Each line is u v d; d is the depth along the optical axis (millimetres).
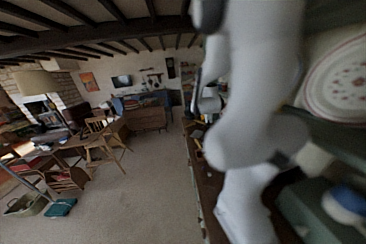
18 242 937
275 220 350
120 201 1274
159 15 1533
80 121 2046
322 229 244
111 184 1498
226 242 317
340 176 307
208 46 343
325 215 257
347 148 198
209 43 334
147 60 3762
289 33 134
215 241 322
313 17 205
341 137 229
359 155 180
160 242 917
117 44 2589
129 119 2326
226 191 339
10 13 866
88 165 1448
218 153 195
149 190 1380
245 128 182
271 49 144
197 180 525
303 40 349
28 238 966
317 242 255
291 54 144
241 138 184
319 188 318
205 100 539
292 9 127
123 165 1820
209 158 218
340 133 242
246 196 277
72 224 1072
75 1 1004
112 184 1497
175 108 4404
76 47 2066
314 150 372
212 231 345
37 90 1135
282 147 198
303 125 216
